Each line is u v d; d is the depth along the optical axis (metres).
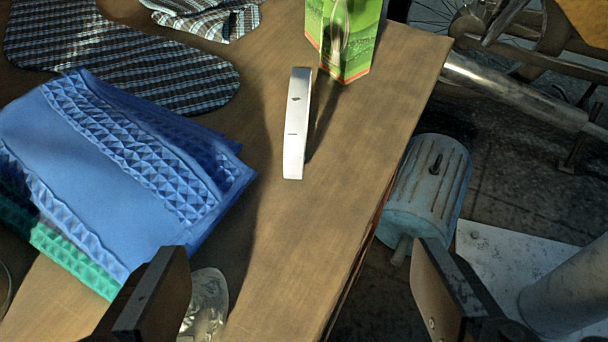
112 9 0.440
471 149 1.288
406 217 0.869
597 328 0.917
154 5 0.433
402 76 0.381
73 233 0.225
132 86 0.350
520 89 1.084
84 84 0.297
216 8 0.433
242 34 0.412
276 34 0.420
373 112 0.346
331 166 0.305
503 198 1.164
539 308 0.862
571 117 1.067
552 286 0.817
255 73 0.375
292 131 0.235
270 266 0.250
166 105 0.337
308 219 0.273
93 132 0.263
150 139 0.262
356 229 0.269
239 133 0.324
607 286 0.686
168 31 0.416
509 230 1.080
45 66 0.365
